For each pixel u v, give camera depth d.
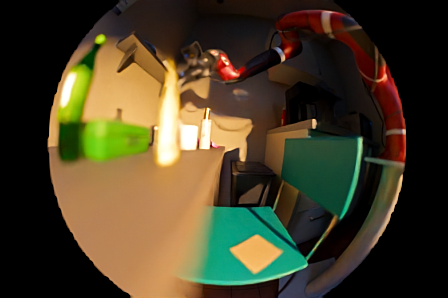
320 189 0.222
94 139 0.086
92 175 0.053
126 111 0.469
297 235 0.432
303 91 0.581
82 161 0.064
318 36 0.103
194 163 0.201
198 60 0.289
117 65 0.277
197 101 0.986
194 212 0.061
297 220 0.427
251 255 0.208
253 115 0.986
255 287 0.211
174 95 0.199
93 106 0.216
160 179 0.103
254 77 0.970
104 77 0.226
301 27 0.153
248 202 0.616
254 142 0.996
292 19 0.159
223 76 0.446
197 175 0.135
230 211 0.466
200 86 0.979
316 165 0.259
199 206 0.071
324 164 0.225
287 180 0.421
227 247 0.246
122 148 0.156
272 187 0.736
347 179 0.135
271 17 0.856
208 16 0.921
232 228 0.345
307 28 0.145
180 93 0.983
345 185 0.137
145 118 0.677
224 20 0.927
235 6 0.740
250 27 0.932
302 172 0.326
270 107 0.982
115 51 0.209
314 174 0.262
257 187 0.607
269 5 0.595
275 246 0.233
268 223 0.366
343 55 0.640
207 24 0.934
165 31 0.516
